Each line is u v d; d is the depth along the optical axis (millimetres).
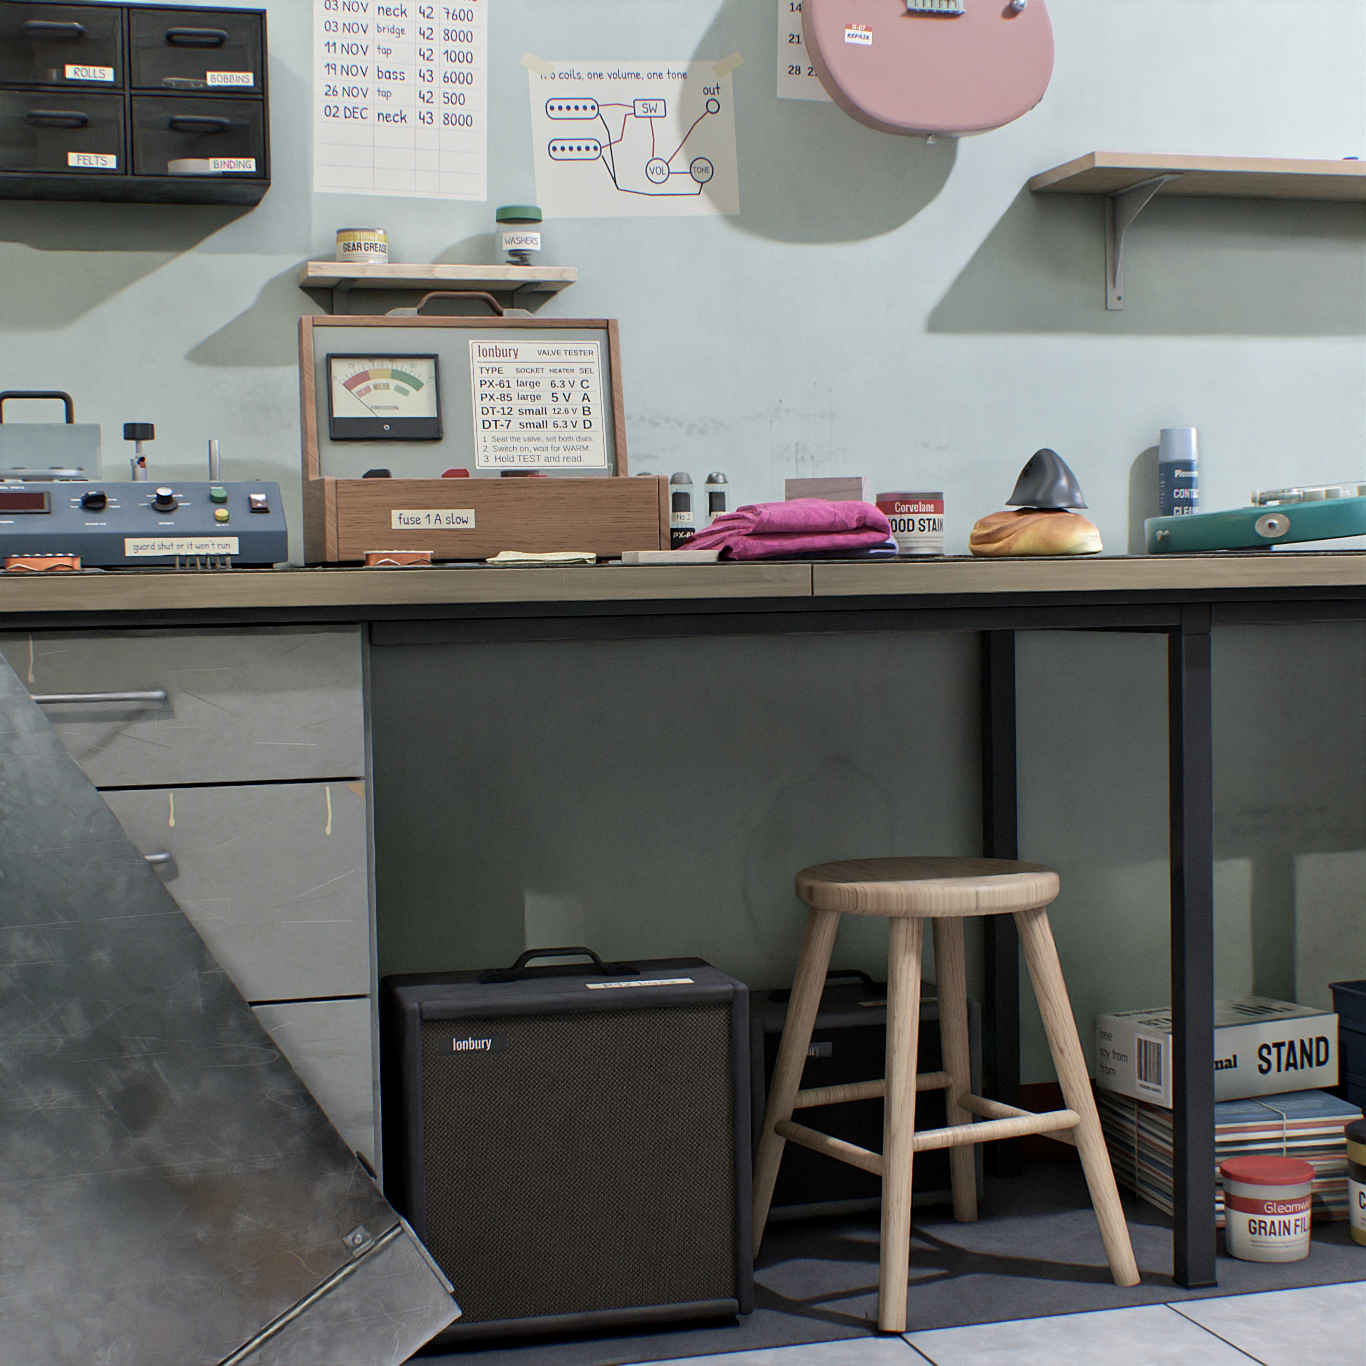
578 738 2903
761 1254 2693
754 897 2975
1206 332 3120
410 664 2841
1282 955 3188
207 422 2763
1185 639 2499
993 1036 3018
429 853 2857
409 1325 1639
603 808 2915
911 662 3022
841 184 2970
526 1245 2371
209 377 2762
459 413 2622
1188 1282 2531
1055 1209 2862
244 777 2227
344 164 2795
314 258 2791
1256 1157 2707
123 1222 1559
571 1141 2378
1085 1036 3110
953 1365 2315
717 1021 2411
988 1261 2648
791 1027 2640
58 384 2715
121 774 2196
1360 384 3187
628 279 2898
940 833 3042
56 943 1536
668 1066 2400
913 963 2471
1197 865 2514
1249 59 3122
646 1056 2394
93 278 2721
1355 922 3217
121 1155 1557
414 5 2811
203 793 2217
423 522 2395
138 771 2200
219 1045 1580
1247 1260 2634
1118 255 3063
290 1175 1602
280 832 2239
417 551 2316
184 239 2748
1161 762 3126
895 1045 2456
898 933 2478
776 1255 2688
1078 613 2464
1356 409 3187
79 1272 1549
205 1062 1576
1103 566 2423
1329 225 3165
